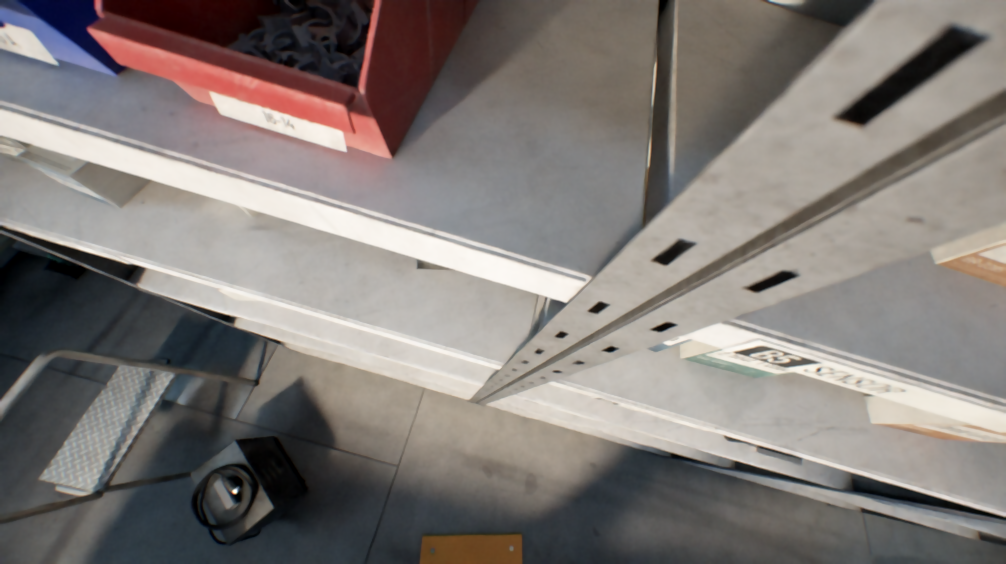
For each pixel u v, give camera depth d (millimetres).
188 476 1243
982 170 77
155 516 1273
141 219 507
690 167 233
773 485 1531
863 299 205
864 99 71
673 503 1548
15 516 739
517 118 228
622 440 1518
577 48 273
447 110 222
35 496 1249
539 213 197
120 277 774
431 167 200
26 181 506
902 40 61
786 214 104
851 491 807
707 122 257
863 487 811
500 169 207
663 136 261
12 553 1179
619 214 205
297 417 1476
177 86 198
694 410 506
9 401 672
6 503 1230
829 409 539
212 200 537
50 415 1355
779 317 191
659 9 370
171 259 489
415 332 495
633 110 250
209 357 1525
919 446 535
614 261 153
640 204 211
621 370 516
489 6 280
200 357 1520
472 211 191
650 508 1526
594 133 233
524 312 533
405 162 198
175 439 1381
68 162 449
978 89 64
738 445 831
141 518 1265
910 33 60
